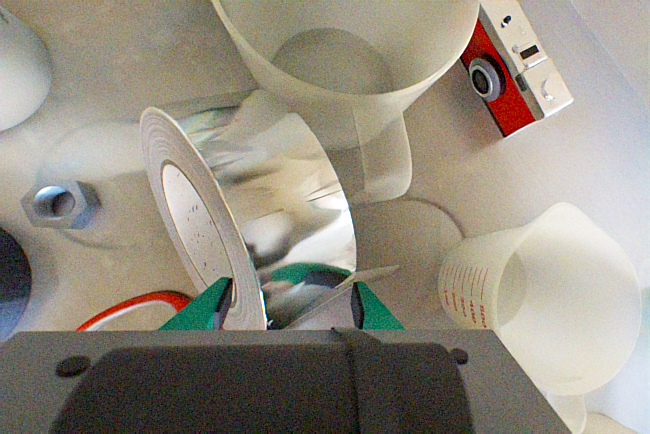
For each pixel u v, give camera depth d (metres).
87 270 0.253
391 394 0.074
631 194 0.378
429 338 0.128
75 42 0.265
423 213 0.319
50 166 0.254
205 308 0.158
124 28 0.274
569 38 0.379
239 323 0.201
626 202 0.376
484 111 0.345
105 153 0.263
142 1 0.280
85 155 0.260
